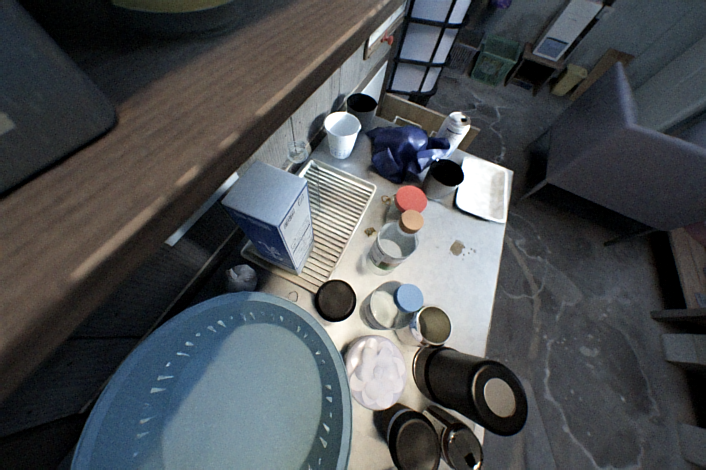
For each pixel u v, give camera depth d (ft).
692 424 3.661
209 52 0.388
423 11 4.072
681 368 4.035
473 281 1.615
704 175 3.351
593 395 3.713
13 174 0.227
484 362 0.890
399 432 0.916
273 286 1.462
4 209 0.228
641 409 3.687
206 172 0.289
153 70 0.351
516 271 4.623
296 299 1.426
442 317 1.219
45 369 0.815
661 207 3.924
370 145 2.150
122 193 0.249
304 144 1.898
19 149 0.223
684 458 3.418
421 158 1.769
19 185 0.241
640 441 3.484
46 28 0.374
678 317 4.100
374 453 1.136
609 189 4.096
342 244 1.633
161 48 0.380
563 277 4.666
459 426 0.966
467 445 0.930
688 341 3.911
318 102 1.796
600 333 4.202
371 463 1.117
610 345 4.117
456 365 0.977
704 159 3.233
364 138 2.186
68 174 0.253
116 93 0.320
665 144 3.304
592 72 7.395
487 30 7.936
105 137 0.282
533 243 4.983
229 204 0.807
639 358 4.062
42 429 0.895
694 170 3.362
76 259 0.213
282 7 0.493
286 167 1.782
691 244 4.673
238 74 0.368
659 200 3.855
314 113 1.816
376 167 1.924
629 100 3.631
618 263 4.961
